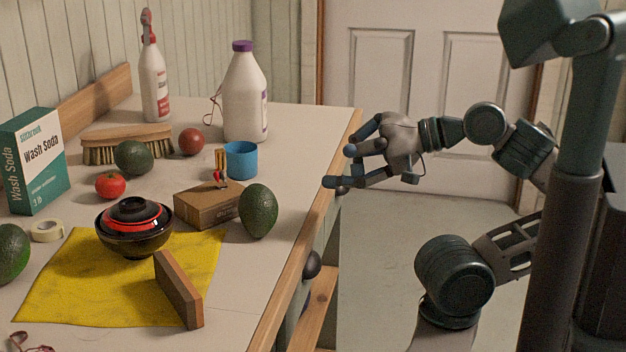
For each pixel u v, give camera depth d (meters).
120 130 1.485
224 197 1.234
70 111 1.607
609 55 0.652
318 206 1.292
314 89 3.072
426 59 2.998
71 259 1.143
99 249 1.170
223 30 2.663
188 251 1.157
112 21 1.795
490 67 2.945
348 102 3.197
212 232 1.212
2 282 1.068
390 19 2.958
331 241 1.956
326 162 1.471
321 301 1.844
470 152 3.146
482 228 3.007
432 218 3.097
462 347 1.169
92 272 1.107
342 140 1.576
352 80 3.138
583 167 0.711
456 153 3.166
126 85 1.872
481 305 1.185
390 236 2.964
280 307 1.024
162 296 1.043
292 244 1.172
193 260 1.131
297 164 1.465
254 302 1.026
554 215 0.746
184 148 1.491
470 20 2.875
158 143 1.511
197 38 2.403
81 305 1.027
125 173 1.444
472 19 2.871
